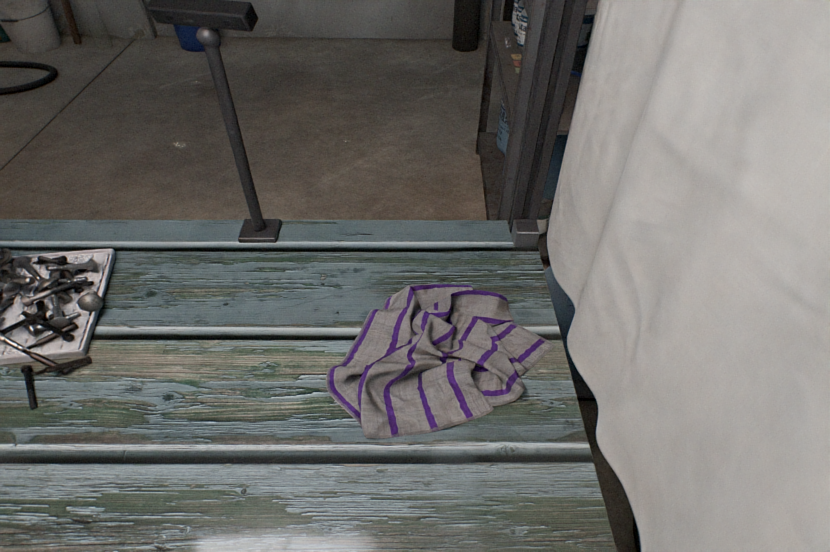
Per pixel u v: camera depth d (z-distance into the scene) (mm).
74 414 728
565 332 1373
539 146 879
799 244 364
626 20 625
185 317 853
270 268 935
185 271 928
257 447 695
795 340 363
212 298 883
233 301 878
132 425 717
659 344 535
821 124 335
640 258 593
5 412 730
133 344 814
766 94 383
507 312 860
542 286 907
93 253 937
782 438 361
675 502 529
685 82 484
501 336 827
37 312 784
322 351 806
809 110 341
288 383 765
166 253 961
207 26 721
